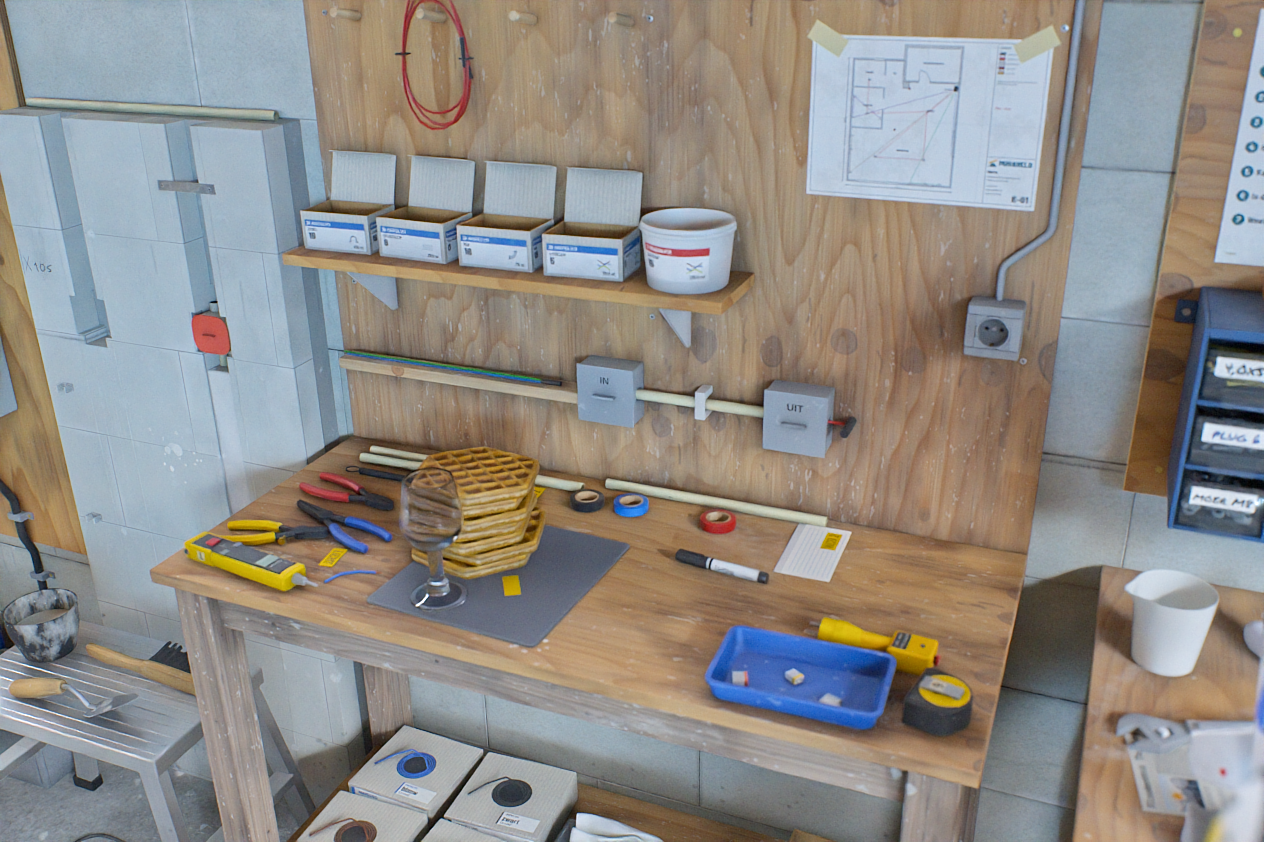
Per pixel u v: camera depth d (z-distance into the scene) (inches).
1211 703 53.58
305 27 72.60
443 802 80.75
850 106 60.79
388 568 65.80
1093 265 59.74
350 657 64.56
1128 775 49.27
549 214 68.85
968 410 64.50
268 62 74.63
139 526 90.64
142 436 86.64
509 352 74.94
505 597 62.66
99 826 94.78
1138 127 56.55
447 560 65.33
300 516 71.62
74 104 80.73
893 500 68.32
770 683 55.36
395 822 78.19
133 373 84.50
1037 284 60.50
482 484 63.87
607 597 62.71
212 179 74.95
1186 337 58.62
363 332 78.95
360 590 63.71
